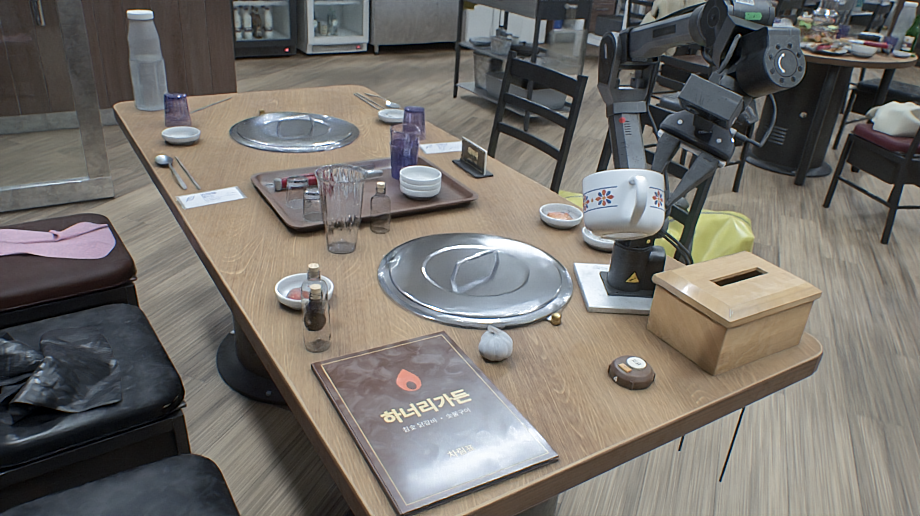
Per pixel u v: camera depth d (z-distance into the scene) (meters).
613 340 1.086
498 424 0.879
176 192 1.483
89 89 2.943
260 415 1.953
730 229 2.580
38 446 1.192
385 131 1.966
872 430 2.079
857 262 3.127
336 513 1.664
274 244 1.298
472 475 0.798
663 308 1.081
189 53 4.187
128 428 1.277
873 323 2.649
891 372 2.361
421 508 0.757
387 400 0.906
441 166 1.740
